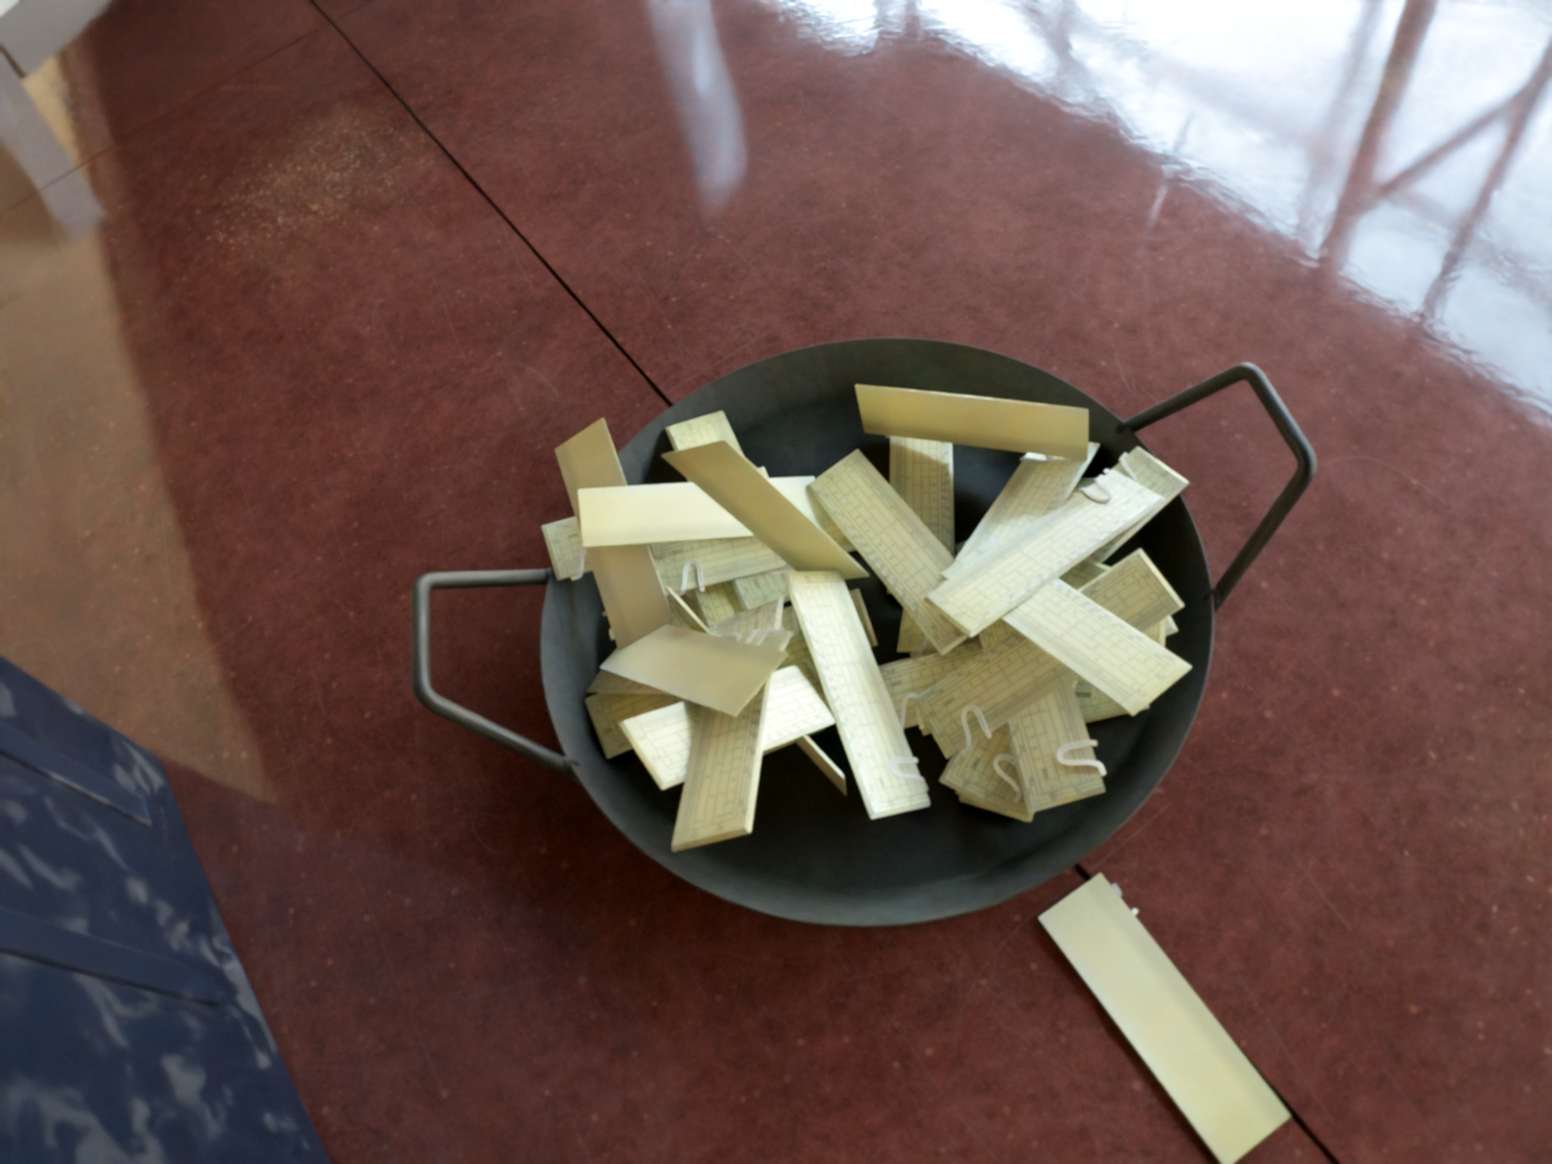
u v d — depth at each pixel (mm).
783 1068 473
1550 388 611
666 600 576
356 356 793
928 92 867
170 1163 356
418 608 522
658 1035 490
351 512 704
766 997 493
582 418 716
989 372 654
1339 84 806
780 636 496
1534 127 748
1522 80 783
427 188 906
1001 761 517
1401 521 577
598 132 908
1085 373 671
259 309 852
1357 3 871
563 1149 465
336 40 1124
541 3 1077
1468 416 609
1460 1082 418
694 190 836
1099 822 491
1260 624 558
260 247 906
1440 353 638
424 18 1110
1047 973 479
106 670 665
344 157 966
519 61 1009
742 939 510
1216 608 536
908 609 569
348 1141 478
